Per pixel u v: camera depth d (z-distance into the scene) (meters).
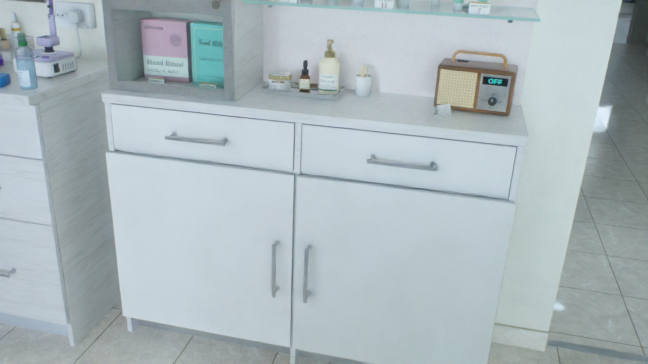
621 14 10.499
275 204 1.790
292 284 1.896
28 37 2.142
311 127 1.691
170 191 1.865
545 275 2.017
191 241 1.915
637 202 3.292
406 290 1.786
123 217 1.947
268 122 1.718
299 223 1.793
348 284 1.828
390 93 1.902
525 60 1.772
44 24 2.139
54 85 1.801
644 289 2.498
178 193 1.860
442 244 1.703
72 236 1.978
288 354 2.063
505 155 1.584
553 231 1.954
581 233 2.940
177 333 2.150
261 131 1.734
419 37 1.823
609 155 3.961
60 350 2.049
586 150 1.836
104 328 2.165
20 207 1.875
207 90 1.769
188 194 1.853
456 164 1.626
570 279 2.553
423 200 1.668
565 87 1.784
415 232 1.710
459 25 1.782
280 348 2.066
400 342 1.859
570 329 2.236
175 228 1.912
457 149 1.610
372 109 1.735
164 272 1.988
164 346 2.083
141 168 1.861
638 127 4.538
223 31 1.691
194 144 1.804
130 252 1.993
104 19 1.768
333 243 1.789
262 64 1.970
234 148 1.775
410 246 1.730
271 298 1.919
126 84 1.829
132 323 2.142
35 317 2.036
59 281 1.948
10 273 1.957
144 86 1.816
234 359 2.032
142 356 2.033
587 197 3.334
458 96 1.720
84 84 1.939
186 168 1.820
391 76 1.887
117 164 1.877
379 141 1.656
